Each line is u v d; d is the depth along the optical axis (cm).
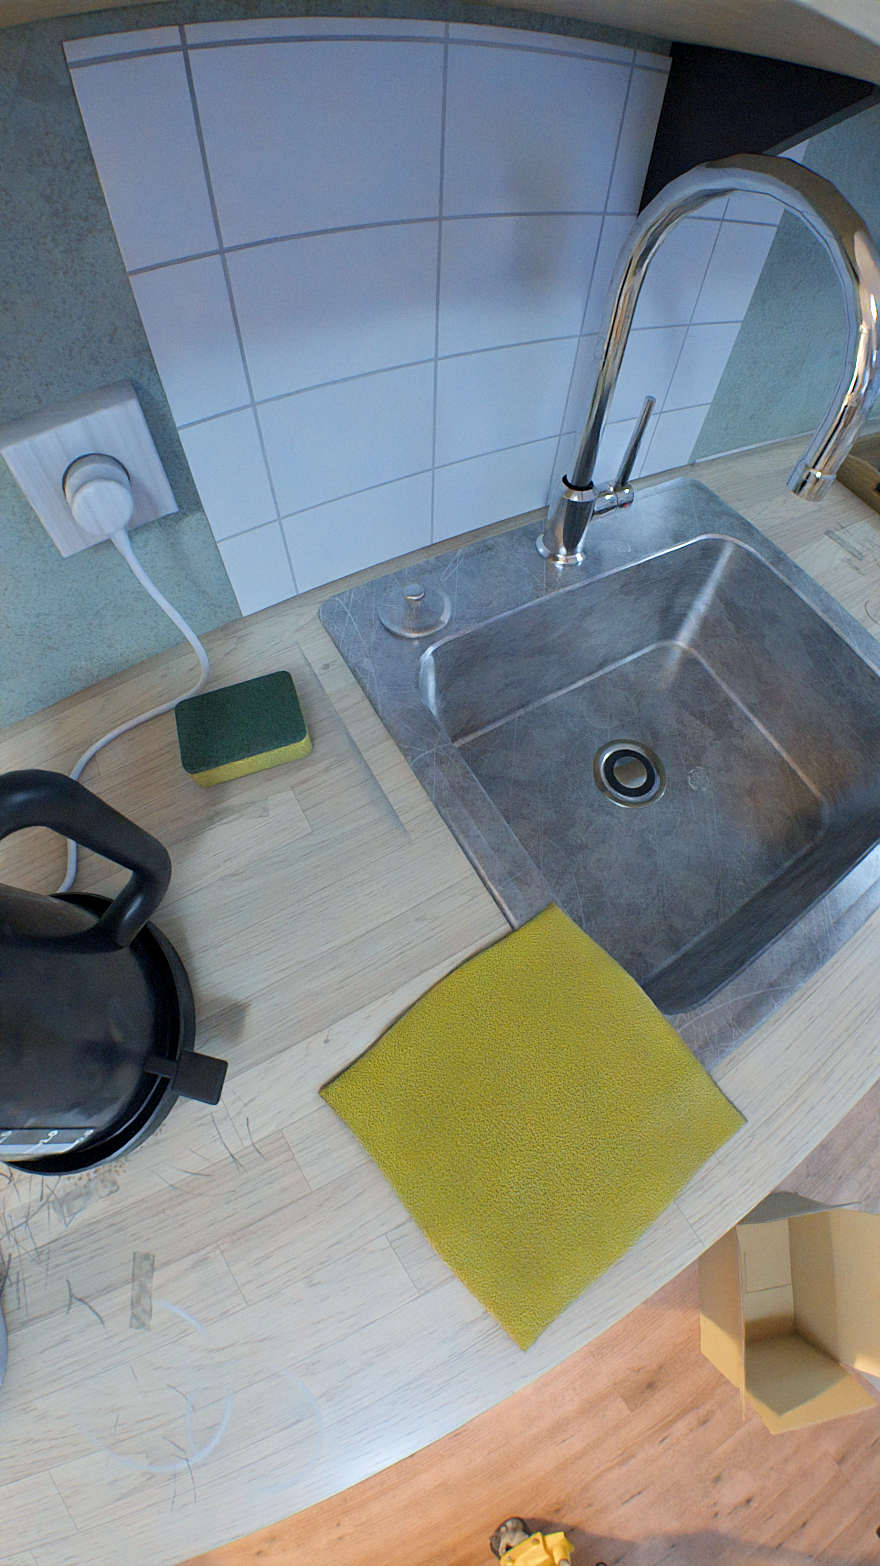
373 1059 32.2
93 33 14.3
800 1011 34.6
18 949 20.6
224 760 38.5
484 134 25.6
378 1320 25.1
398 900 37.6
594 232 34.3
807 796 62.3
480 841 39.6
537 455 51.6
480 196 28.9
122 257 22.7
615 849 58.1
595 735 64.8
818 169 36.2
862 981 35.7
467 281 33.7
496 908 37.6
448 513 52.1
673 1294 88.9
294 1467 20.5
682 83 25.3
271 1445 21.1
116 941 29.3
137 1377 22.2
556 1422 76.5
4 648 37.1
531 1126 30.8
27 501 30.3
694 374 52.2
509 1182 29.0
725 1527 64.1
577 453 44.5
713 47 22.4
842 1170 100.2
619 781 61.7
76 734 42.4
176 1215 27.1
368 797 41.1
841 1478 67.1
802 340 55.8
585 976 35.1
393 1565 61.1
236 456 36.2
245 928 36.0
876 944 37.0
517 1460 72.7
